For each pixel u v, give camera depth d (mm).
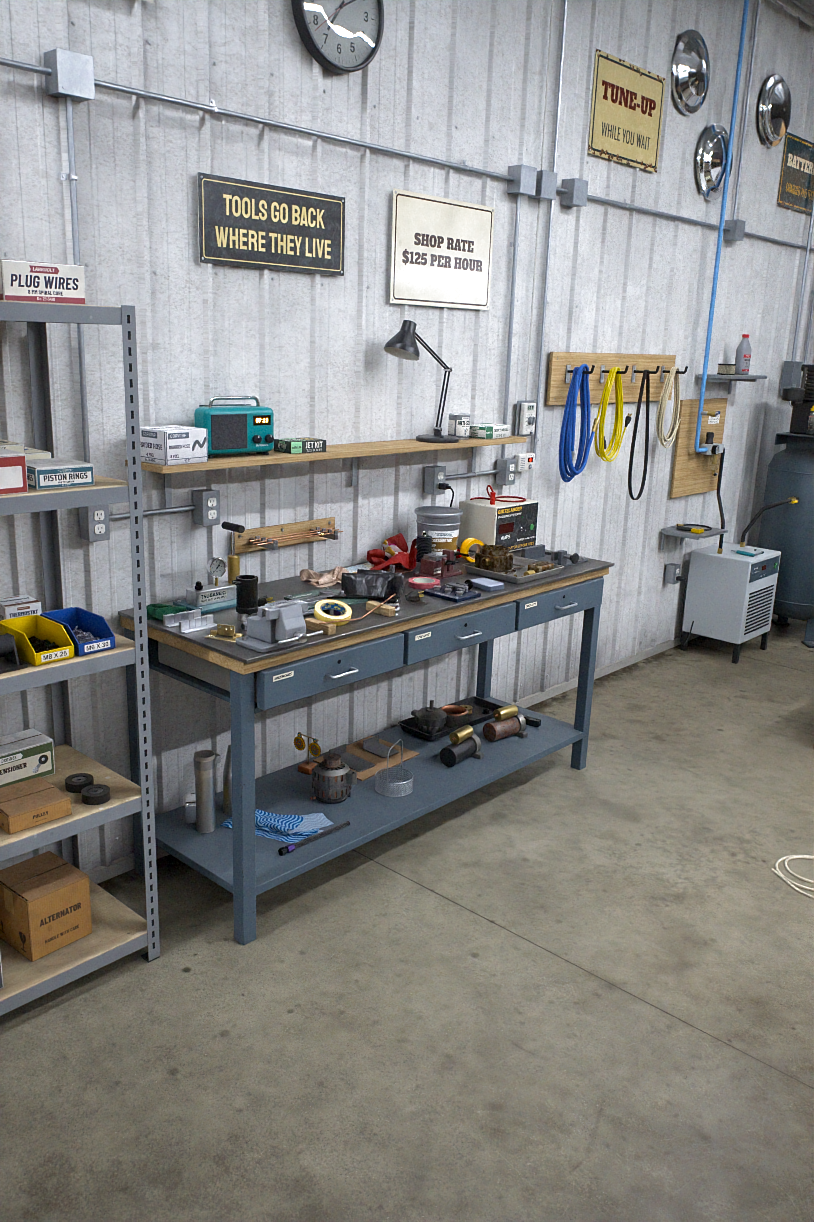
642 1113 2370
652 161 4774
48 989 2631
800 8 5550
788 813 3941
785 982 2883
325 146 3337
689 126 4958
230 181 3068
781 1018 2726
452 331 4002
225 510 3352
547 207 4282
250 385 3318
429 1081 2449
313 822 3348
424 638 3231
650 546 5618
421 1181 2156
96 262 2823
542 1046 2585
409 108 3565
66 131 2666
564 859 3529
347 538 3812
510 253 4169
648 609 5767
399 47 3483
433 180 3744
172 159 2932
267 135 3136
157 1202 2079
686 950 3020
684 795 4067
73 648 2501
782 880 3439
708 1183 2177
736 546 6026
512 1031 2638
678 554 5901
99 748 3161
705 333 5553
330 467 3667
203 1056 2505
